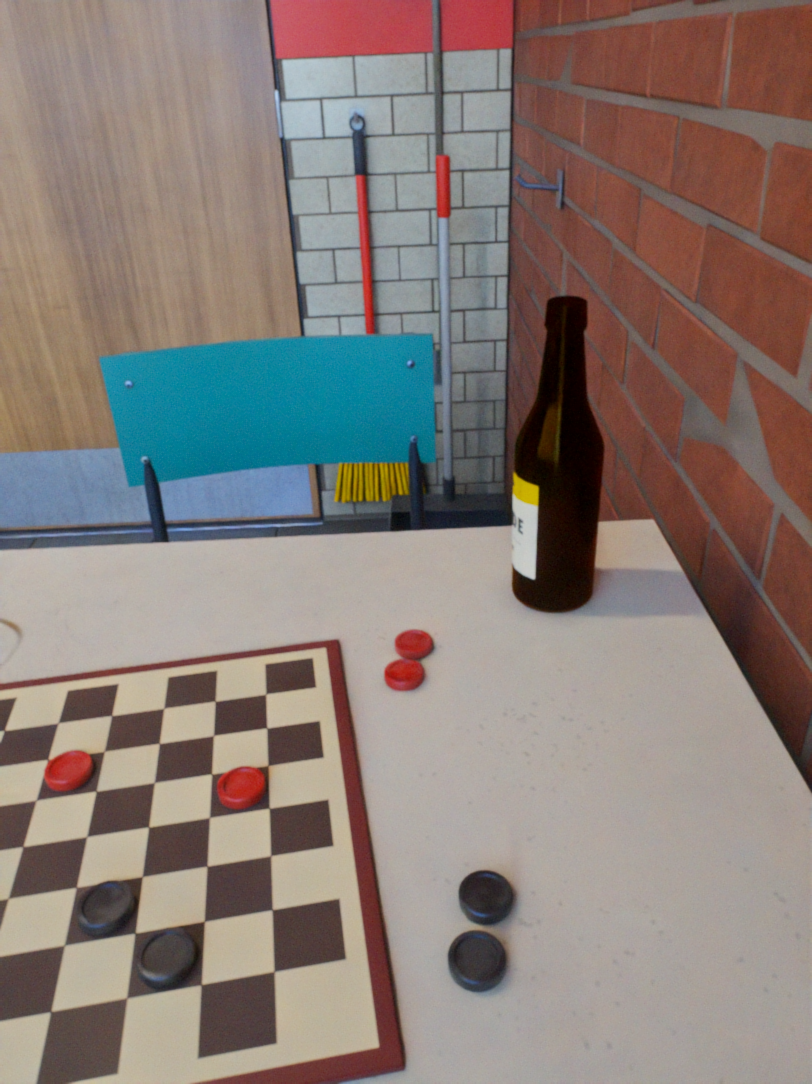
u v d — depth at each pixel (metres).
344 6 1.729
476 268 1.997
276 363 1.054
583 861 0.436
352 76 1.793
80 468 2.235
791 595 0.569
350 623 0.626
